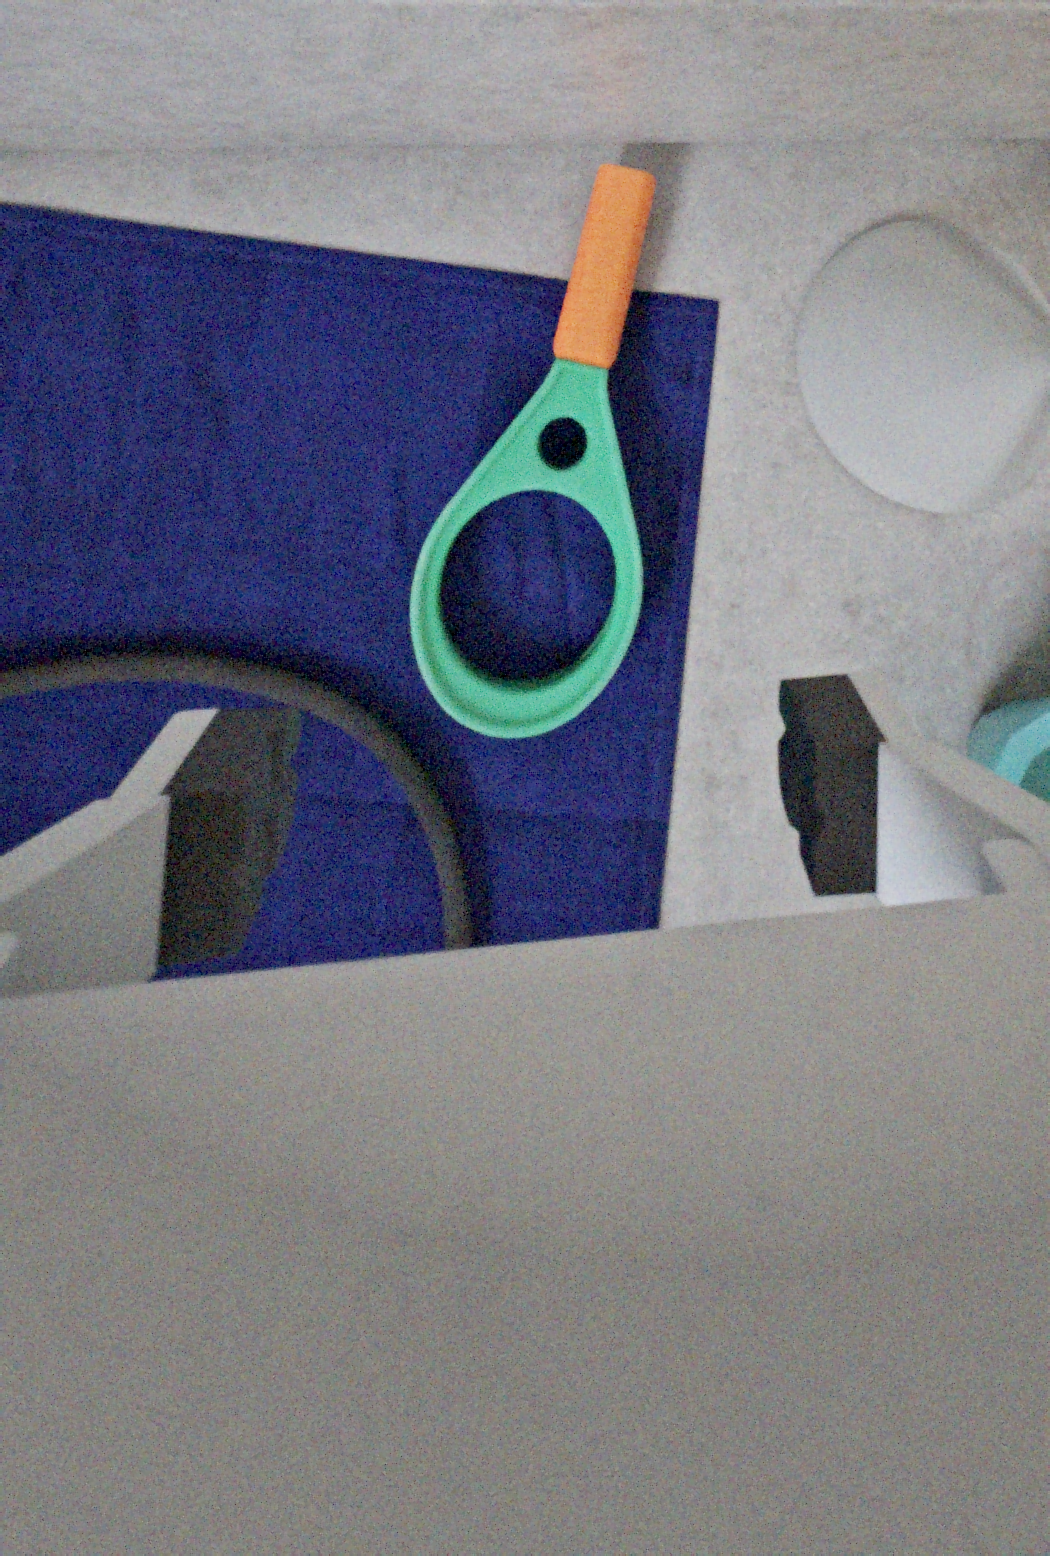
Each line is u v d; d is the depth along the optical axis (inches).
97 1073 1.97
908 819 3.63
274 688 7.58
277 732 3.78
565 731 7.99
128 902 3.17
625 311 8.99
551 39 6.92
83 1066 1.99
